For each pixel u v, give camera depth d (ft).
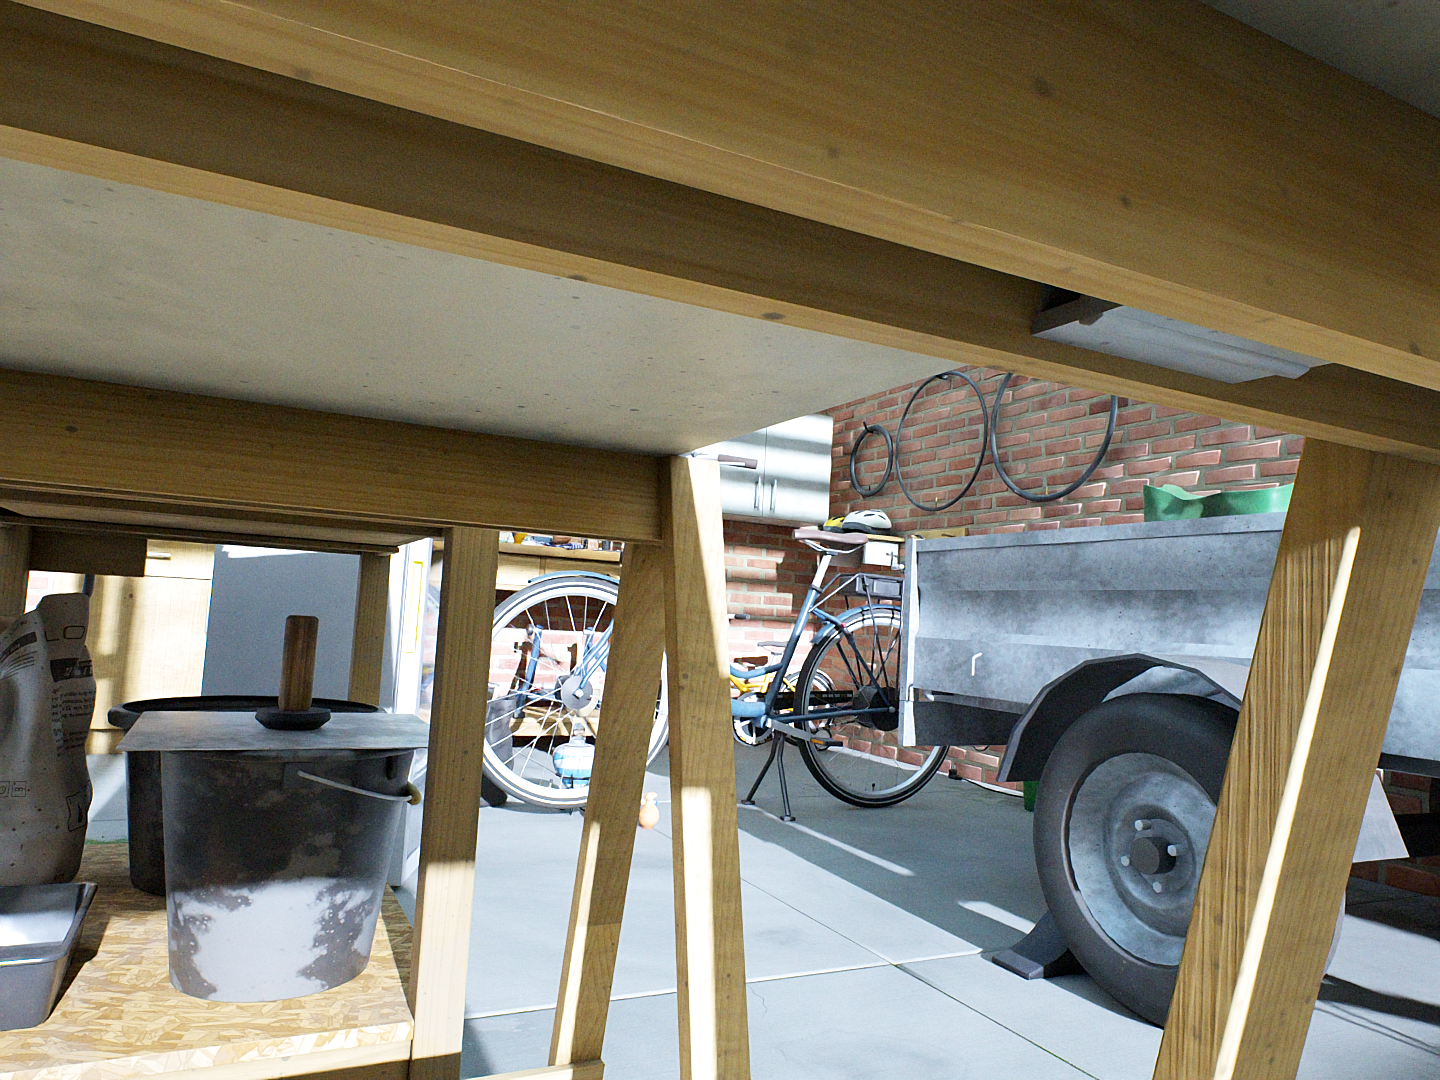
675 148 0.376
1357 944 6.930
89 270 1.192
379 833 3.566
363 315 1.315
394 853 6.839
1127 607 6.336
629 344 1.383
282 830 3.293
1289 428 0.786
